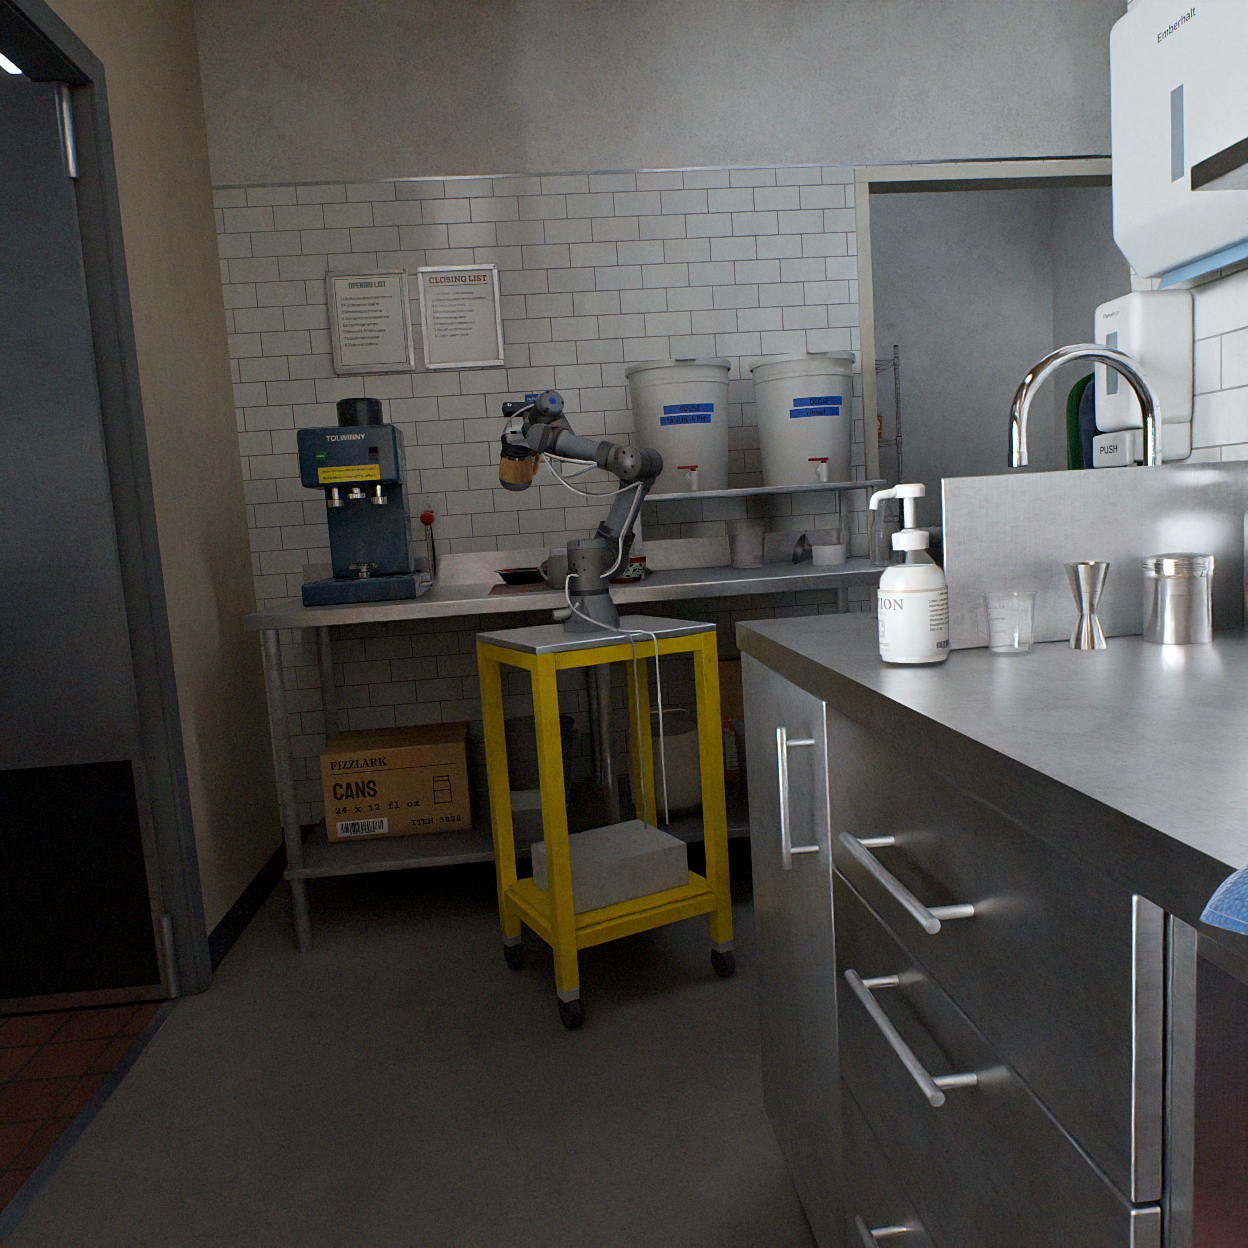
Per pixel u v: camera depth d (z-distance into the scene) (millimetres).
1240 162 913
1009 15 3090
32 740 2209
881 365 4936
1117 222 1301
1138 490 1074
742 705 3044
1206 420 1348
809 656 1098
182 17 2760
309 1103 1856
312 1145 1726
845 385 2829
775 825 1341
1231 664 884
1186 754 603
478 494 3101
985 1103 714
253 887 2826
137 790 2244
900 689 872
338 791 2708
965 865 719
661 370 2751
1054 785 572
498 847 2314
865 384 3166
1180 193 1173
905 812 836
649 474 2216
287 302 2983
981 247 5366
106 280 2140
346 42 2916
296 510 3054
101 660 2204
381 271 2988
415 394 3049
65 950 2266
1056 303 5397
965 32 3083
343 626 3108
